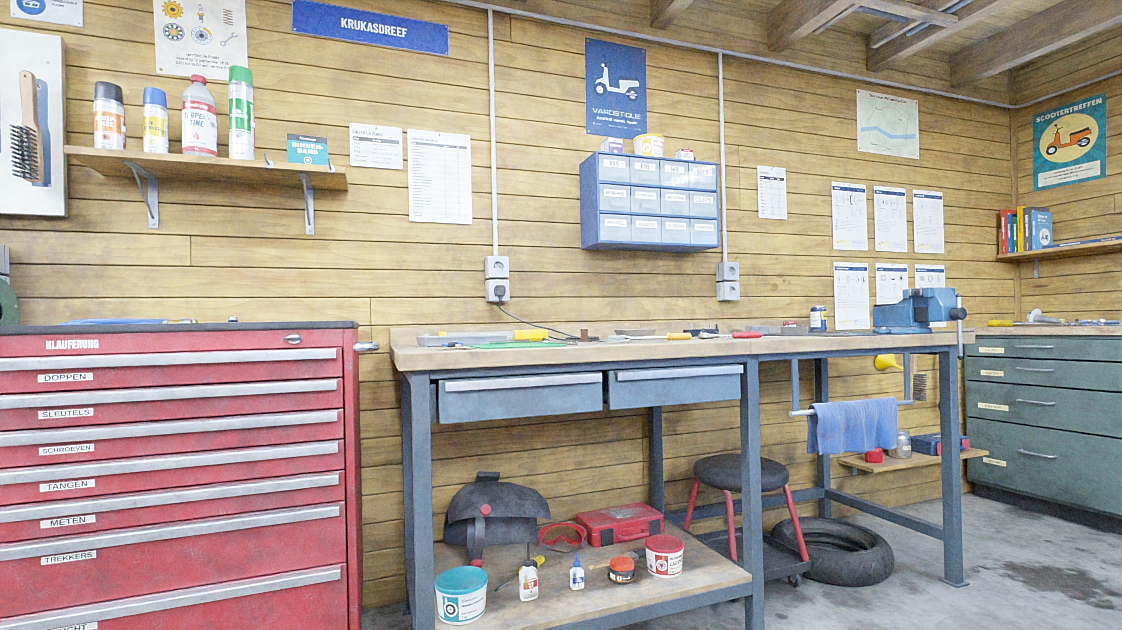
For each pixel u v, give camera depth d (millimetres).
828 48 2436
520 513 1595
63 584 1067
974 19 2104
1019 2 2275
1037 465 2385
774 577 1705
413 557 1700
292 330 1231
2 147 1382
